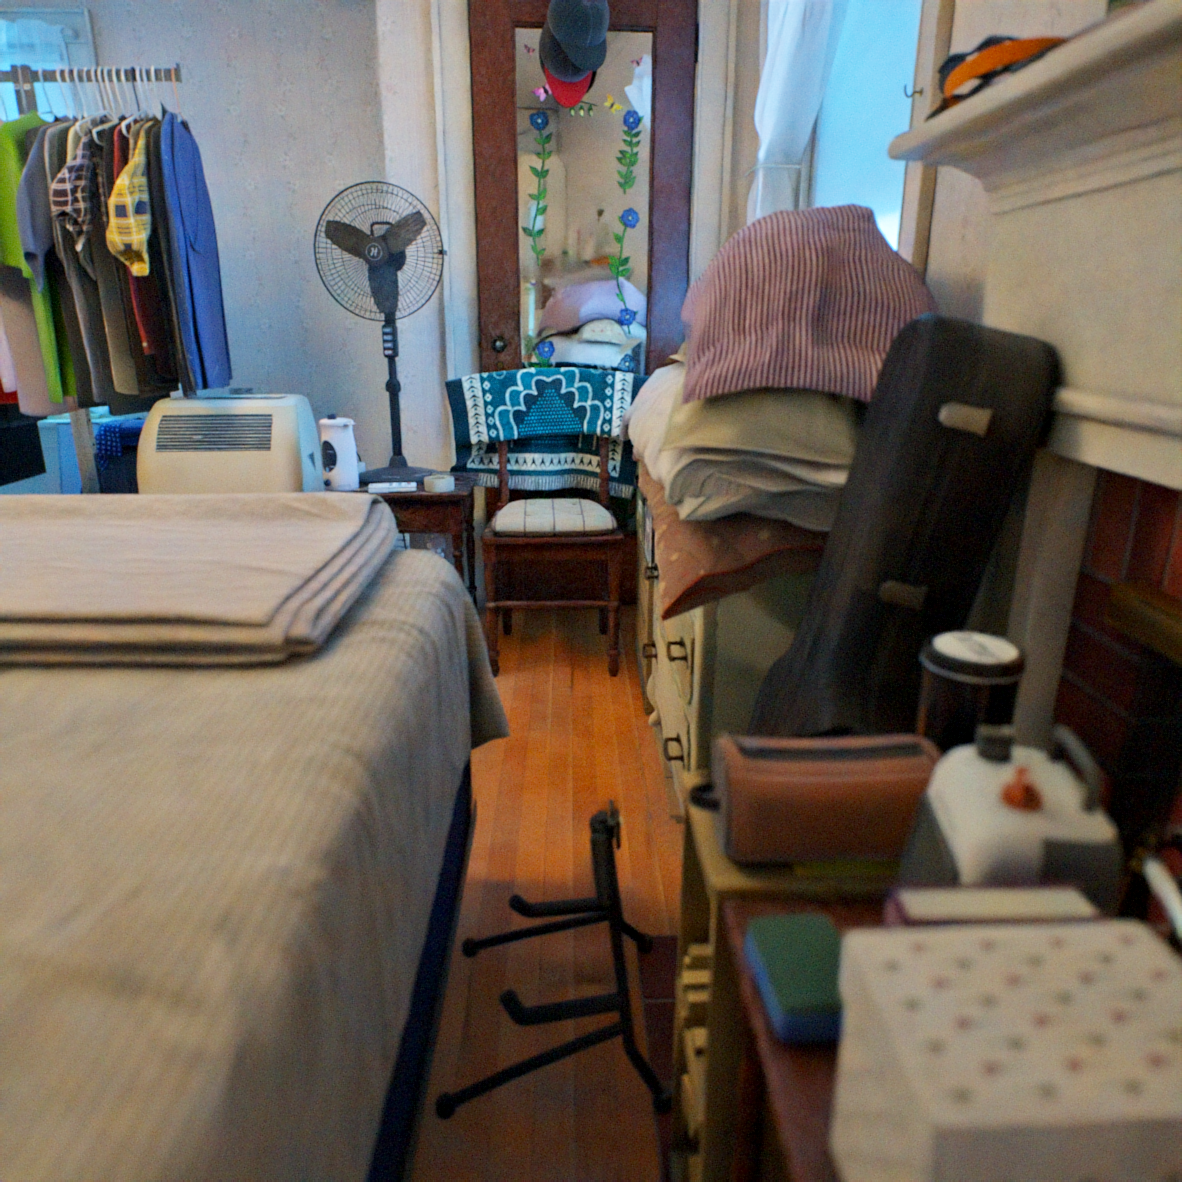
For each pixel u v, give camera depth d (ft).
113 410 8.323
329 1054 2.029
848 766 2.581
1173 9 2.198
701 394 4.035
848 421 4.104
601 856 3.969
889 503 3.435
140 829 2.164
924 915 1.667
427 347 9.794
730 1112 2.768
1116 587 3.244
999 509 3.440
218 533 4.356
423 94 9.038
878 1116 1.472
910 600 3.506
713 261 4.539
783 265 4.156
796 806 2.488
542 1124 3.868
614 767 6.927
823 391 4.149
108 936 1.790
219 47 10.963
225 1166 1.466
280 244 11.664
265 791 2.337
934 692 2.836
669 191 9.349
